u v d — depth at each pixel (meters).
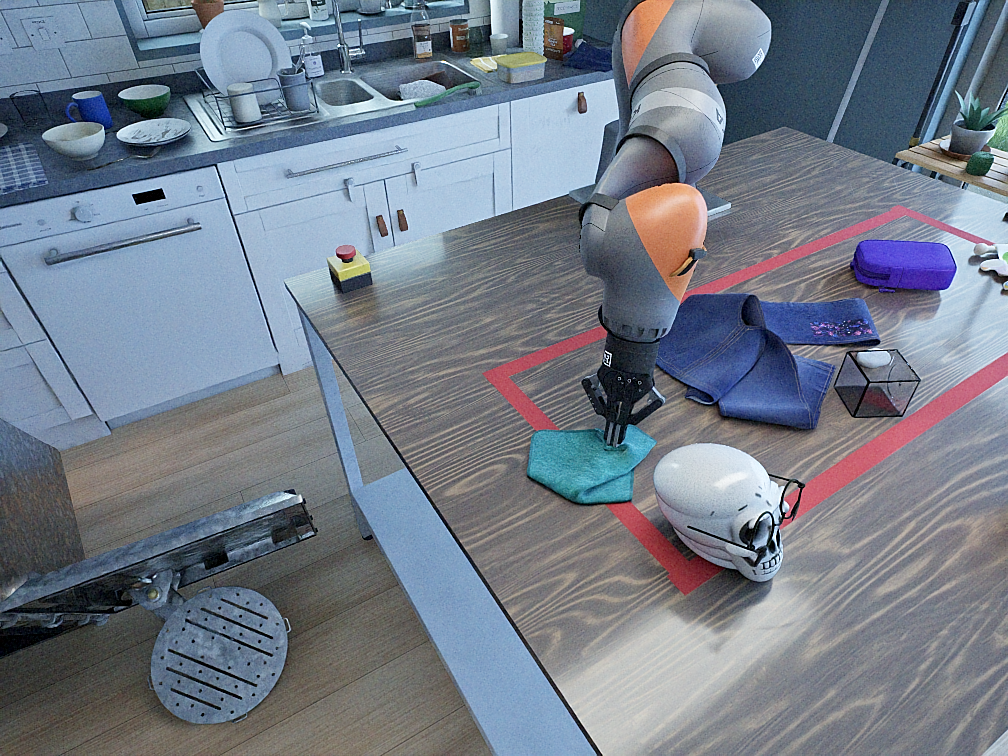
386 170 2.232
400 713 1.581
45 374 2.042
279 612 1.666
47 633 1.638
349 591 1.831
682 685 0.738
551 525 0.907
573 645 0.776
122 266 1.981
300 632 1.744
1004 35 2.215
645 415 0.950
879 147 2.549
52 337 1.994
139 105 2.068
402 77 2.529
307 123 2.061
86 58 2.149
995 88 2.283
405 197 2.323
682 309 1.283
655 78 0.937
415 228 2.423
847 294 1.320
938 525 0.895
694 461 0.809
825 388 1.104
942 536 0.881
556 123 2.483
